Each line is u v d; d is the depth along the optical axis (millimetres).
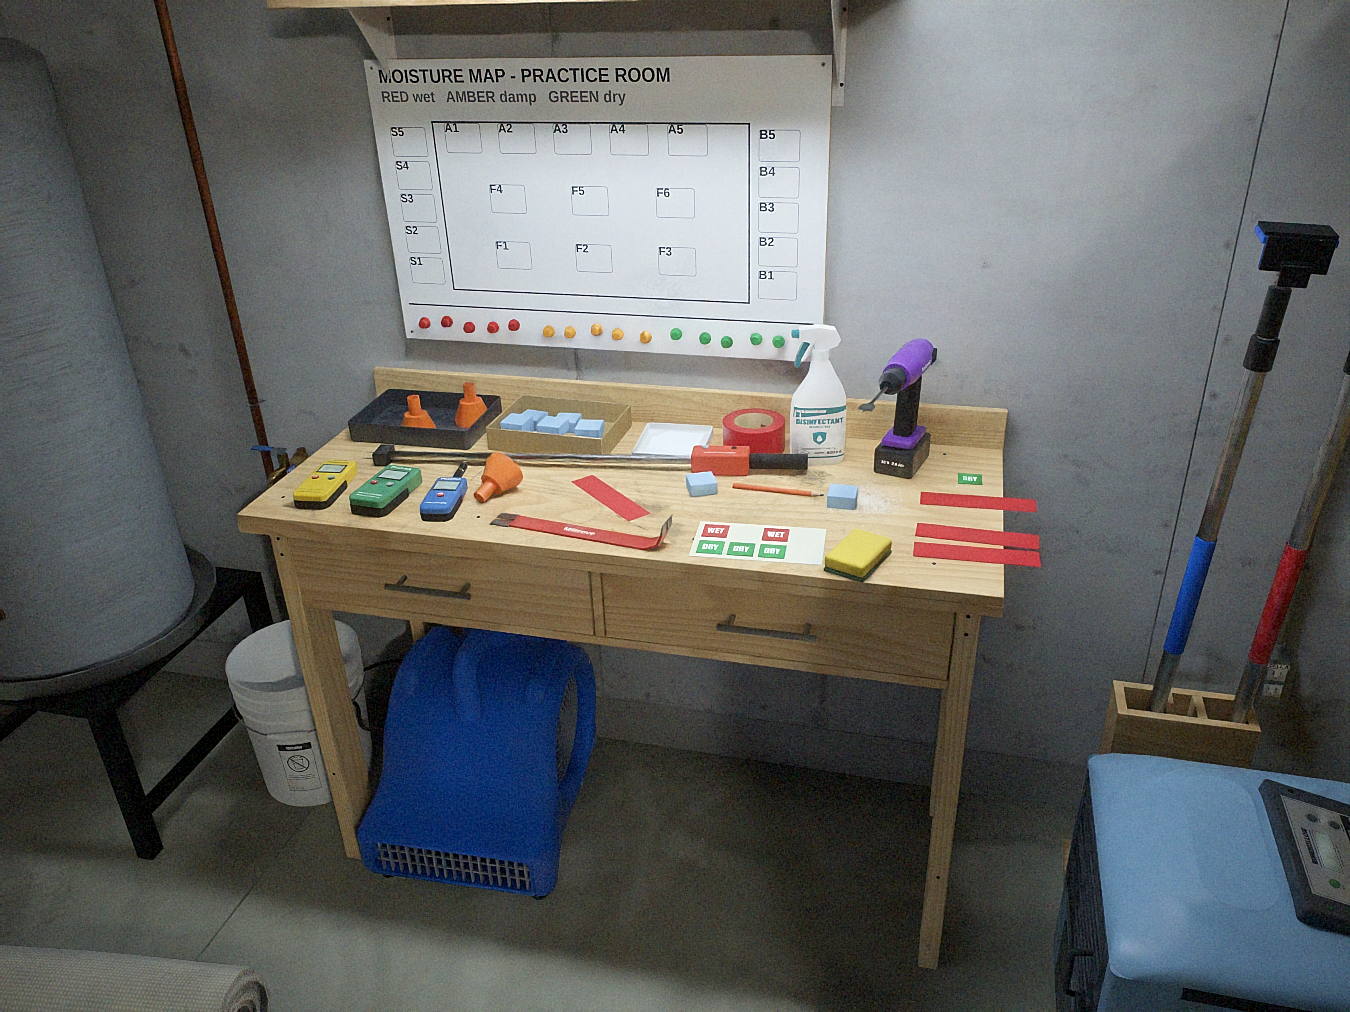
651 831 2472
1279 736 2267
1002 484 1983
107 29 2208
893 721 2507
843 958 2150
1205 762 2017
